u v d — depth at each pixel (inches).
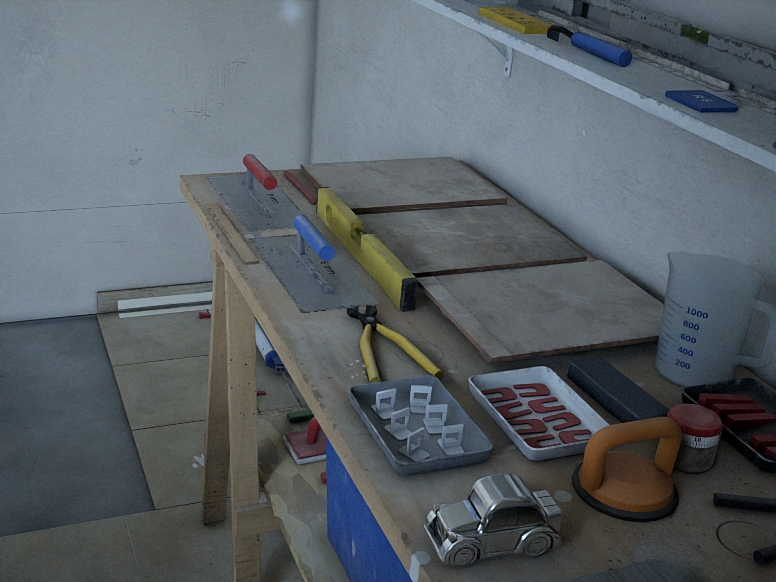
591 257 67.51
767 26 51.77
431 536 39.16
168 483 93.09
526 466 44.94
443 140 88.45
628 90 50.80
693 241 58.72
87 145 113.15
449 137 87.29
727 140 44.50
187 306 125.65
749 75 50.88
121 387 107.43
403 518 40.95
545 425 47.91
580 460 45.69
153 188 118.14
